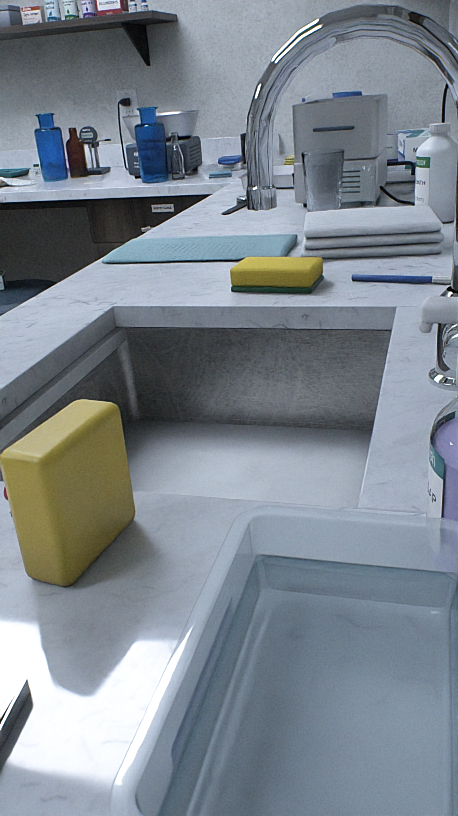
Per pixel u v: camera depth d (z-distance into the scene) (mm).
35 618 390
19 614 394
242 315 904
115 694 337
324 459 858
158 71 2556
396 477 496
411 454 523
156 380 970
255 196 606
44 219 2909
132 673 348
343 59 2389
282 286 931
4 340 842
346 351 887
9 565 436
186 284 1013
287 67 559
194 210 1593
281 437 919
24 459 380
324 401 918
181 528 459
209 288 984
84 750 310
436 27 526
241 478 832
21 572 429
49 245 2952
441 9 2259
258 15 2399
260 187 602
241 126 2562
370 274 987
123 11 2370
